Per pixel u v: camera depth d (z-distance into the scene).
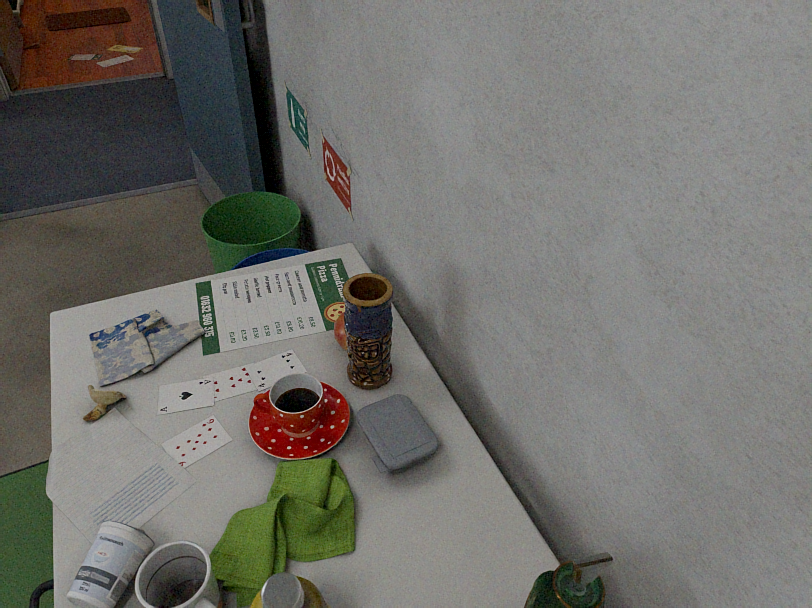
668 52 0.493
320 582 0.783
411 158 1.034
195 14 1.950
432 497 0.877
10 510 1.160
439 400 1.011
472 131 0.819
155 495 0.872
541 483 0.893
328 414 0.973
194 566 0.755
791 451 0.481
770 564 0.530
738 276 0.485
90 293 2.337
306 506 0.808
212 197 2.700
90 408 0.988
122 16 4.841
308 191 1.814
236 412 0.986
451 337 1.071
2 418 1.888
